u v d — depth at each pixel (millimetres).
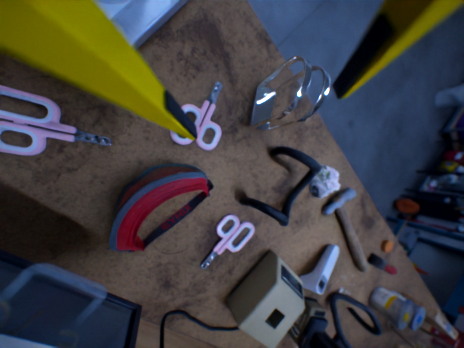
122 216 178
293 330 385
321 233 409
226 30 262
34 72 189
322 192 355
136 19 204
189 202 272
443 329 591
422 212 2241
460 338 738
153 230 260
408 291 641
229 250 317
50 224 212
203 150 273
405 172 2235
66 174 212
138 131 235
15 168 194
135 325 130
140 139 237
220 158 286
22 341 83
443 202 1912
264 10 1210
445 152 2284
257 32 281
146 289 268
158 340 258
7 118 181
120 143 229
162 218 263
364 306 430
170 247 274
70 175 213
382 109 1873
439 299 1729
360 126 1771
